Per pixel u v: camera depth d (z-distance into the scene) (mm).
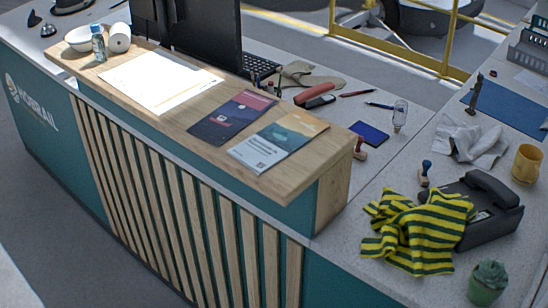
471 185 1120
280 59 1695
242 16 4303
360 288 1011
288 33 3996
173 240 1612
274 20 4219
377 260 999
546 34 1981
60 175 2378
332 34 3967
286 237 1128
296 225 1052
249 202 1136
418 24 4723
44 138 2261
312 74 1610
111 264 2105
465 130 1267
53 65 1720
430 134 1348
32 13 2049
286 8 4453
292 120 1047
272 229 1129
